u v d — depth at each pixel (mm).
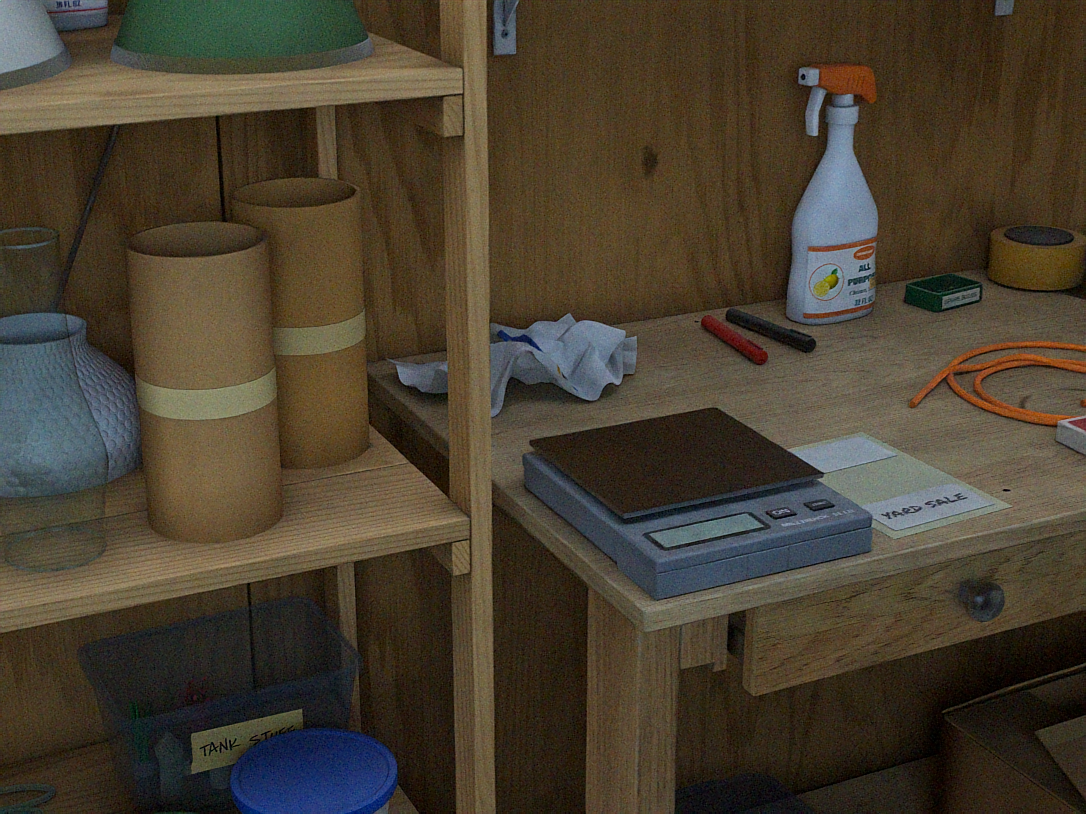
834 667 1392
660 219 1846
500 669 1943
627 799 1412
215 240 1369
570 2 1719
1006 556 1437
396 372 1717
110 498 1429
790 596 1296
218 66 1243
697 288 1895
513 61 1713
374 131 1673
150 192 1596
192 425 1312
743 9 1808
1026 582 1457
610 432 1446
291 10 1259
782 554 1292
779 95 1861
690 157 1837
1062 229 2025
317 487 1449
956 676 2269
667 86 1798
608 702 1416
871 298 1880
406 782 1937
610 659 1400
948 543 1350
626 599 1264
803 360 1749
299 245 1417
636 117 1793
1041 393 1659
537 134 1750
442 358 1756
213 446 1320
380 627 1856
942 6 1917
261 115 1619
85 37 1405
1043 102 2023
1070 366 1715
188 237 1366
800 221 1827
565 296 1825
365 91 1238
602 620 1402
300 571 1340
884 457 1505
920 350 1778
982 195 2028
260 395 1332
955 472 1478
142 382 1322
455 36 1270
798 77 1864
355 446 1505
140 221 1601
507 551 1896
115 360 1633
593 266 1828
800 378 1699
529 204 1772
